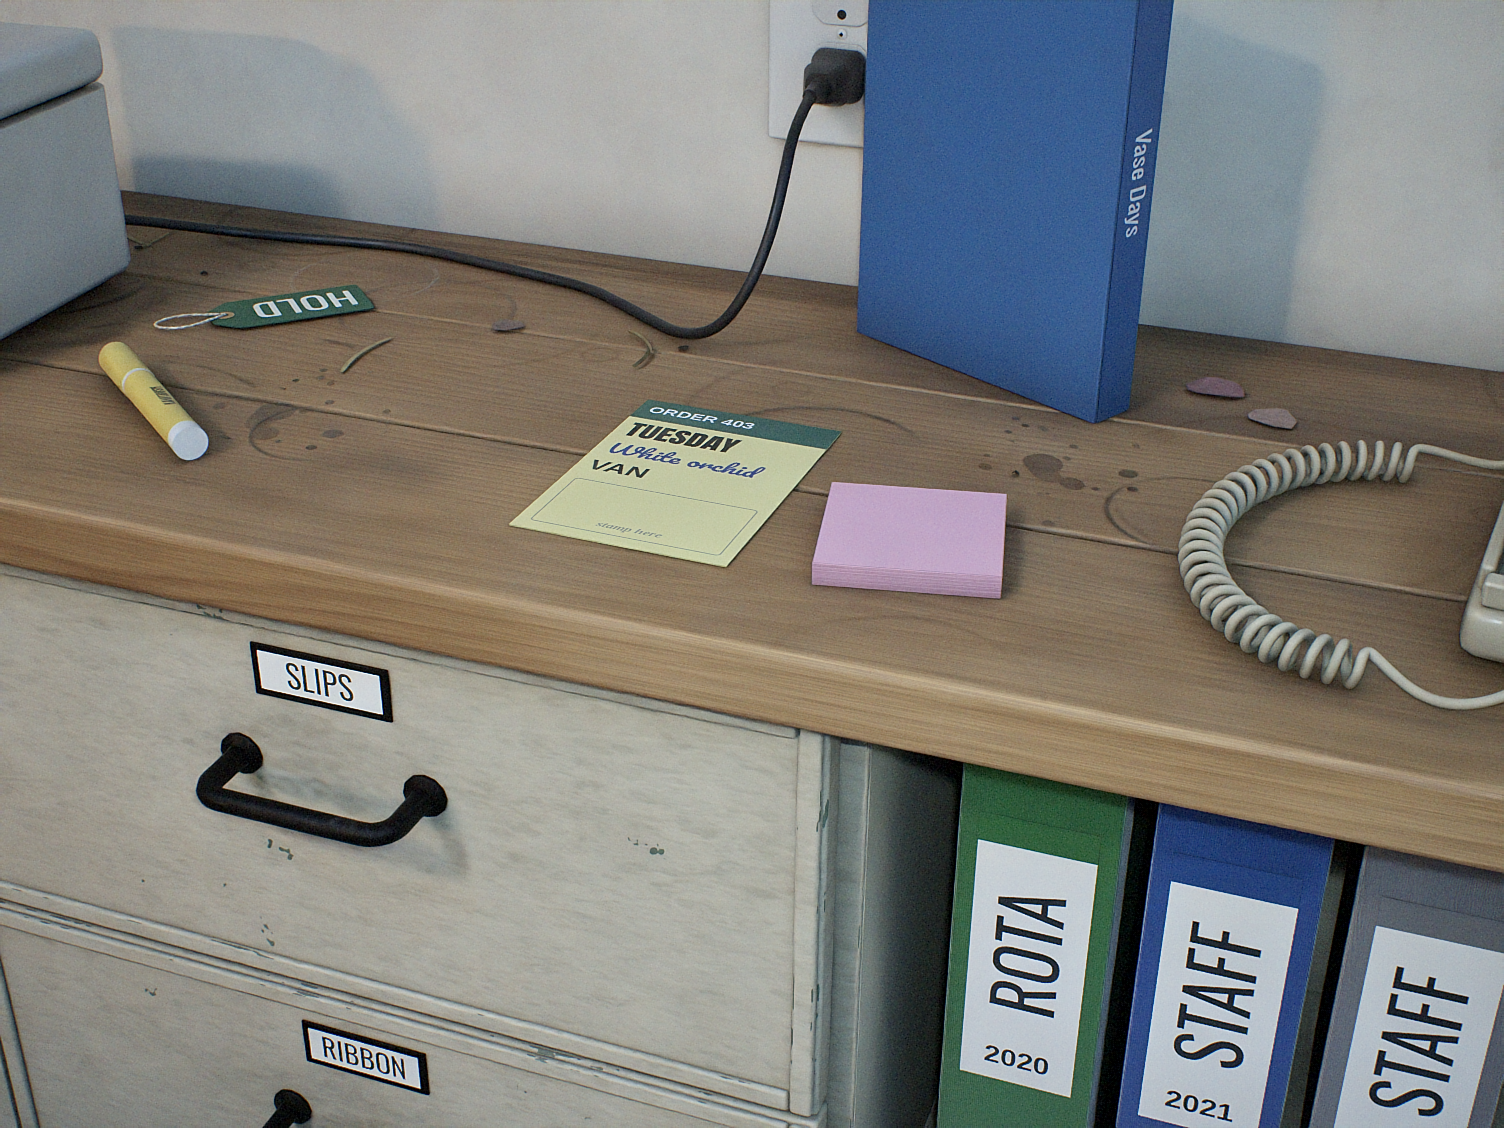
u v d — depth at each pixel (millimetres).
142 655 877
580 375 959
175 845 928
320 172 1173
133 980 987
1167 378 962
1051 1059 882
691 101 1067
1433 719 685
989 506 809
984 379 953
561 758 817
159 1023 996
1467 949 780
